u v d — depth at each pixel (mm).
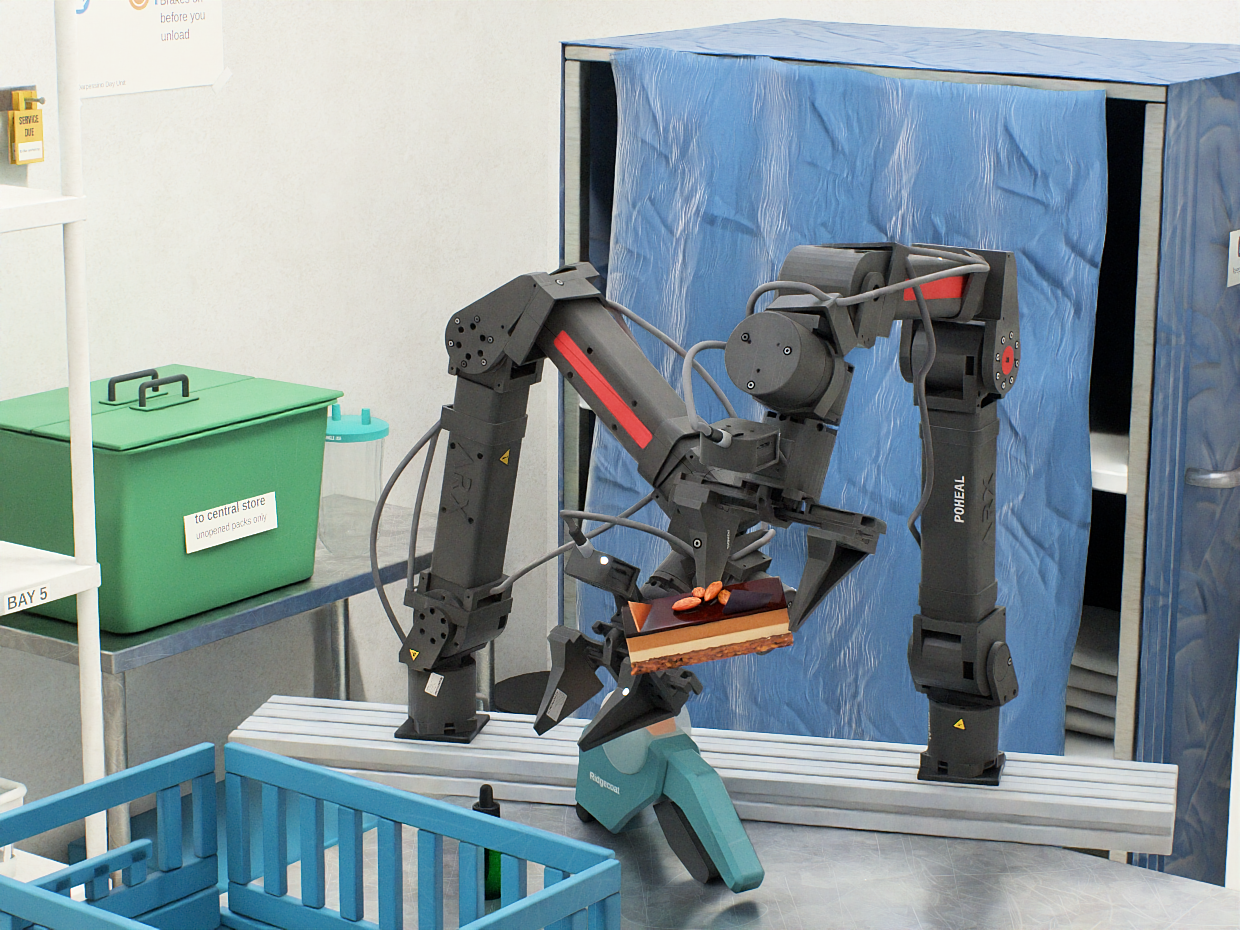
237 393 3803
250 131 4117
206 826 2149
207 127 4043
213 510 3670
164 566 3616
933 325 2330
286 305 4233
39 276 3821
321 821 2101
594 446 3981
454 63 4475
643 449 2340
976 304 2279
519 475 4767
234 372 4161
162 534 3601
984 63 3608
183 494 3617
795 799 2440
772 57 3705
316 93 4221
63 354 3877
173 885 2130
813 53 3733
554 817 2452
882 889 2295
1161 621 3576
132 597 3583
